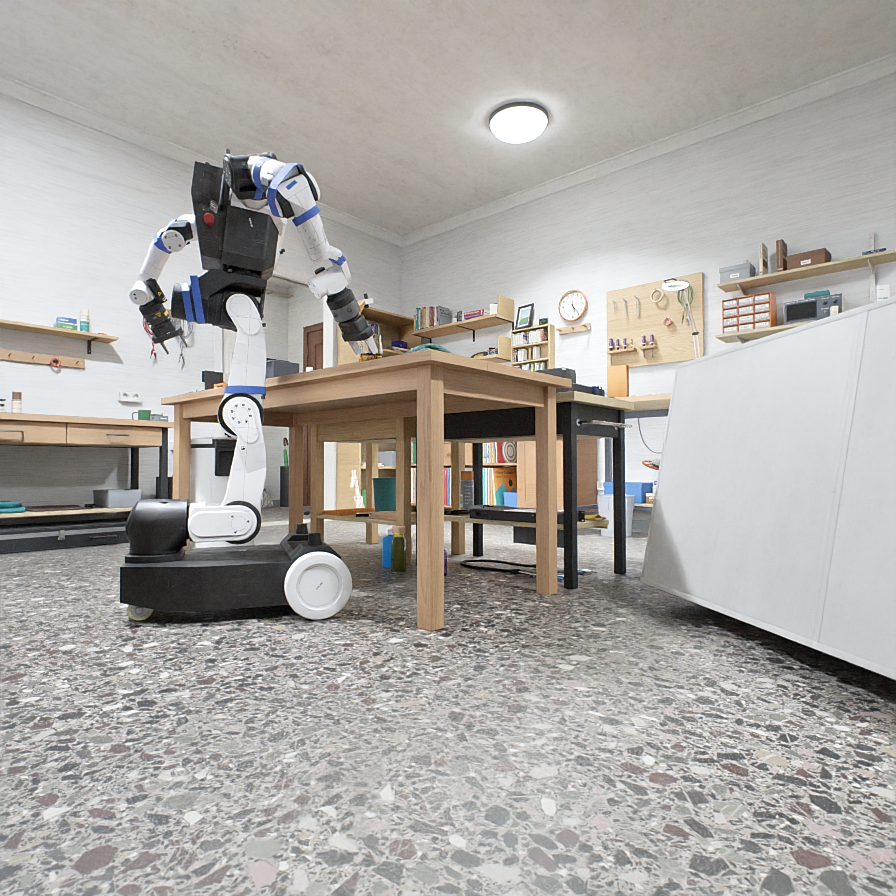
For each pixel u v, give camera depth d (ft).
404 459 9.330
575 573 7.365
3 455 11.735
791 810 2.602
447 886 2.134
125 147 13.552
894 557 3.739
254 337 6.395
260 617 5.987
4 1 9.822
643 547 11.165
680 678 4.233
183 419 8.966
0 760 3.063
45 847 2.359
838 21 10.301
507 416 8.060
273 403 7.344
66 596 6.989
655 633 5.381
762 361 5.361
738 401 5.587
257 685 4.113
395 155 14.688
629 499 12.801
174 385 14.278
